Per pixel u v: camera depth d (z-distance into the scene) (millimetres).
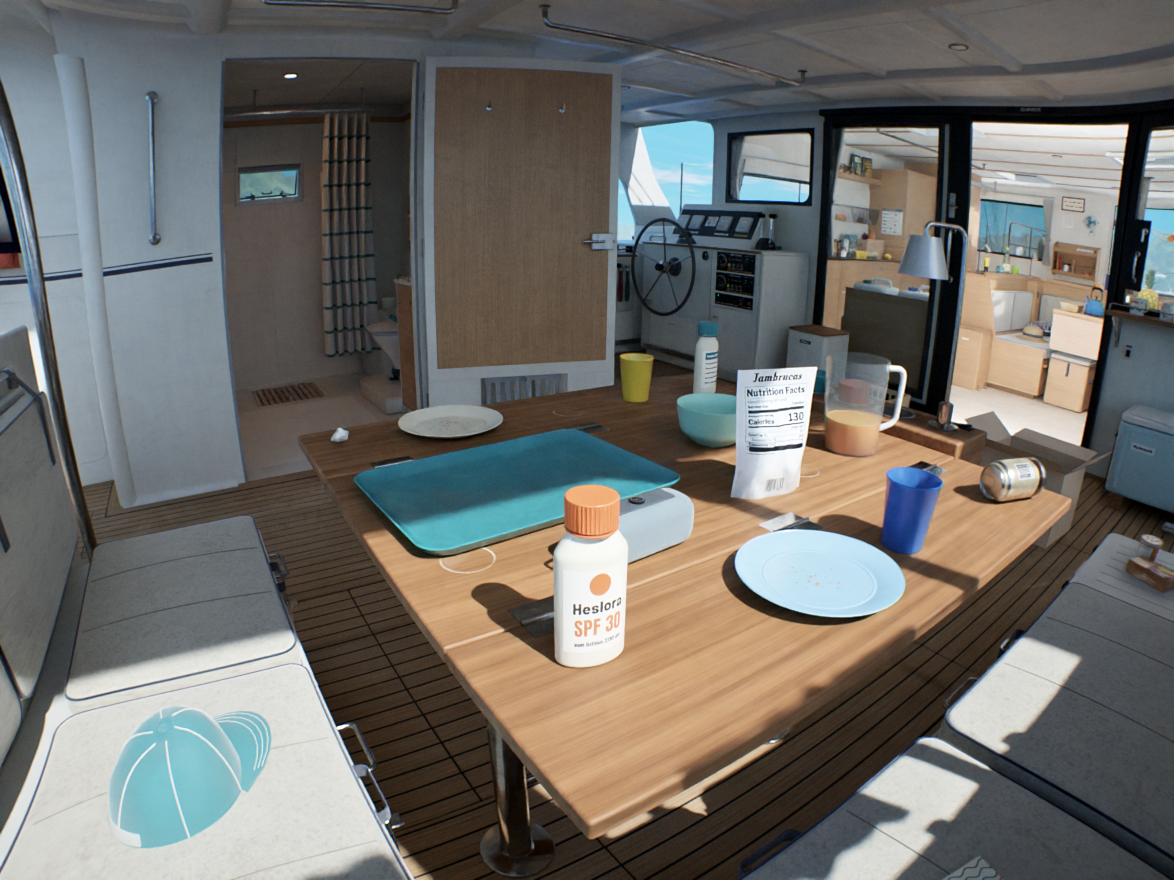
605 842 1159
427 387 3228
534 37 2779
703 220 5135
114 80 1985
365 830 668
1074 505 2388
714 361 1498
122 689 831
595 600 565
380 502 906
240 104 3732
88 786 642
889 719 1479
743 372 911
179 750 620
